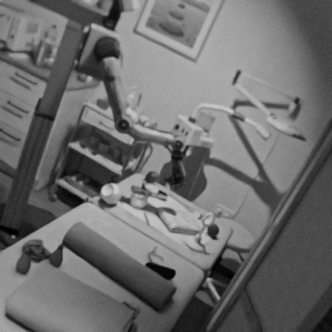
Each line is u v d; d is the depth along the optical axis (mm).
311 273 1416
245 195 3591
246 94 2947
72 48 2236
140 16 3363
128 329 1731
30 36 3569
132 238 2311
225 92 3354
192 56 3339
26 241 1920
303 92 3129
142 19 3375
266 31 3070
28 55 3567
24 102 3497
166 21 3312
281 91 3058
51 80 2325
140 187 2731
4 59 3426
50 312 1534
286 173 3396
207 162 3616
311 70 3049
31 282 1618
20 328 1567
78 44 2226
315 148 2222
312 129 3200
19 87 3464
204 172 3657
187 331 3124
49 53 3400
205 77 3371
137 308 1871
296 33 2994
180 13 3248
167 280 2130
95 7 3319
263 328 1586
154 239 2416
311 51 3000
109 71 2195
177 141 2351
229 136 3468
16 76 3438
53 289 1634
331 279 1318
